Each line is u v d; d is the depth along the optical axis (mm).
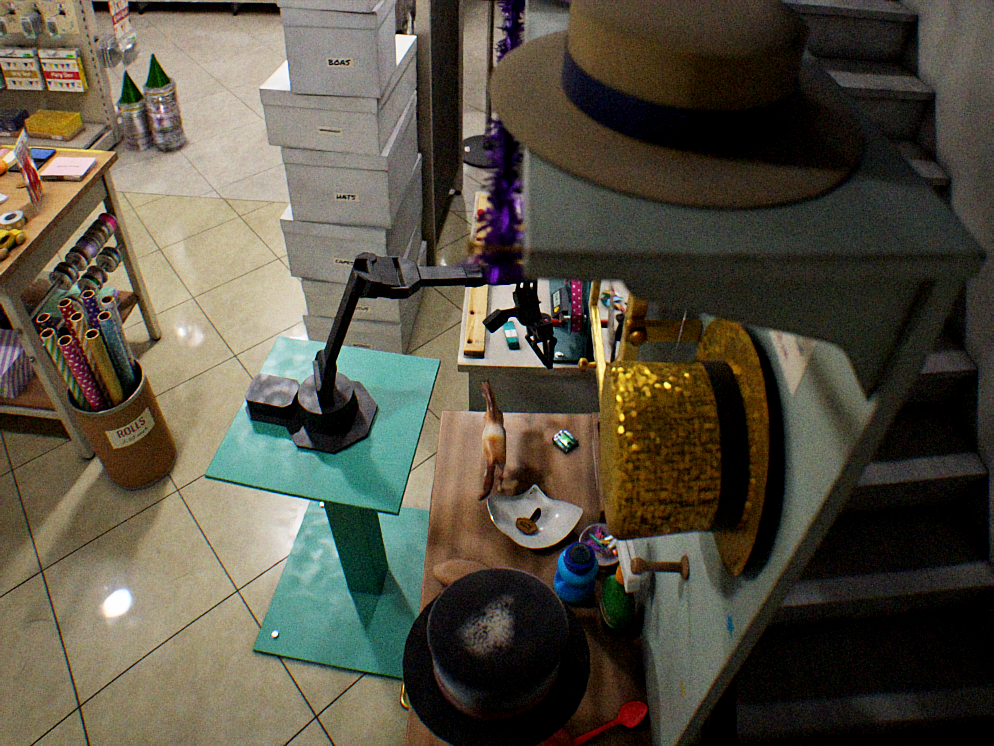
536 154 426
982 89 1674
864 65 2043
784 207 389
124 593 1707
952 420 1659
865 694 1340
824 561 1476
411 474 2198
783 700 1330
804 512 515
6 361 1957
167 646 1602
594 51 445
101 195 2201
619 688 981
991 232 1608
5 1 3404
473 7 6552
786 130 462
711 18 439
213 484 2066
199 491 2035
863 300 391
